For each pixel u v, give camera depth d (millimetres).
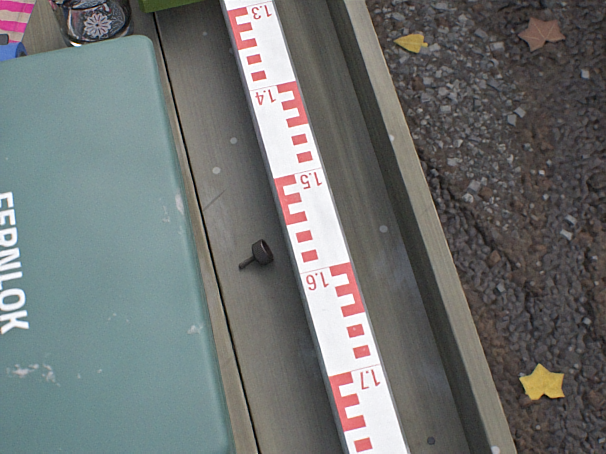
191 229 1036
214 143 1177
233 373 1072
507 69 2162
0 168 899
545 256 1999
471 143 2096
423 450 1039
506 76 2156
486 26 2204
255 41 1165
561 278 1981
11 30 1239
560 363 1916
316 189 1089
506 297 1968
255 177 1159
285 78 1145
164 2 1187
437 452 1038
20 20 1244
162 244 869
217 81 1208
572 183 2058
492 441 949
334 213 1077
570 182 2059
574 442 1859
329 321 1030
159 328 840
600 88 2142
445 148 2093
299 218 1076
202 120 1189
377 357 1014
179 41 1231
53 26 1242
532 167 2073
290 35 1231
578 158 2080
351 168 1162
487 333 1937
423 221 1035
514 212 2036
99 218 879
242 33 1170
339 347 1019
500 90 2139
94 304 849
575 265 1991
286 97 1135
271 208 1144
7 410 815
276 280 1112
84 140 908
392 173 1097
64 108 921
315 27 1235
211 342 892
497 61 2166
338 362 1013
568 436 1863
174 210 880
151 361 829
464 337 988
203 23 1240
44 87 930
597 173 2066
